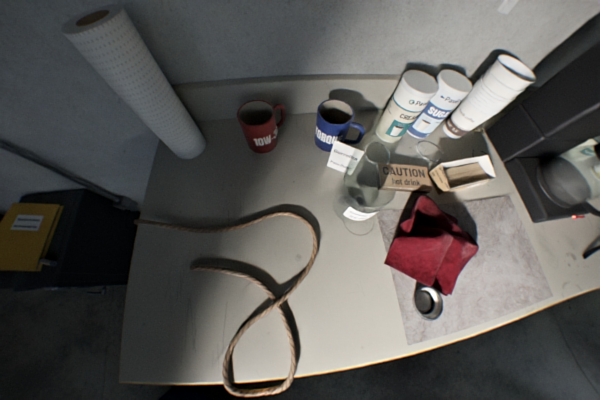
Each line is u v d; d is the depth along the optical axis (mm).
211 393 869
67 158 530
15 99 319
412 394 894
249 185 398
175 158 420
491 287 326
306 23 311
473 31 331
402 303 314
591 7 286
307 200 390
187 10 265
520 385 890
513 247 360
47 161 521
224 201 381
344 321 302
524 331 1017
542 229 381
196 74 372
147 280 312
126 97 252
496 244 362
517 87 307
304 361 276
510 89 313
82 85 333
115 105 399
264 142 393
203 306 302
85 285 661
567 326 1022
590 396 871
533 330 1018
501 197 411
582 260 351
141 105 270
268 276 327
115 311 995
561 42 342
